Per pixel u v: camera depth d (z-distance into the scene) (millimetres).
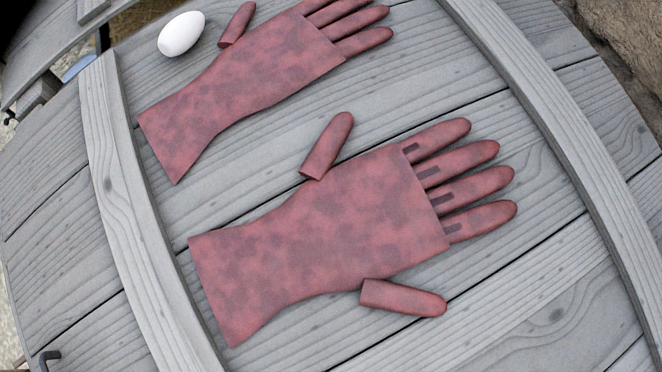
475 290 346
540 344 342
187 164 337
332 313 333
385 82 373
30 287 304
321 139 345
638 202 378
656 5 339
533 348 341
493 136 373
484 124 374
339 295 336
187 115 341
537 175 370
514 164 370
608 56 499
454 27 394
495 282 349
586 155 360
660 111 460
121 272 304
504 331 342
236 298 319
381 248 332
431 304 328
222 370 300
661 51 378
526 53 376
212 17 375
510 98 383
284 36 359
